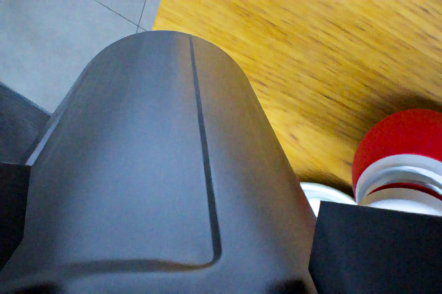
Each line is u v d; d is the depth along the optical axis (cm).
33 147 11.7
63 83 179.2
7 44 180.4
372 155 28.6
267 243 7.4
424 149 27.0
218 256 6.7
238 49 35.1
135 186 8.2
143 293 5.7
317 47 32.7
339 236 6.4
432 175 26.2
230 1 33.5
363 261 5.8
